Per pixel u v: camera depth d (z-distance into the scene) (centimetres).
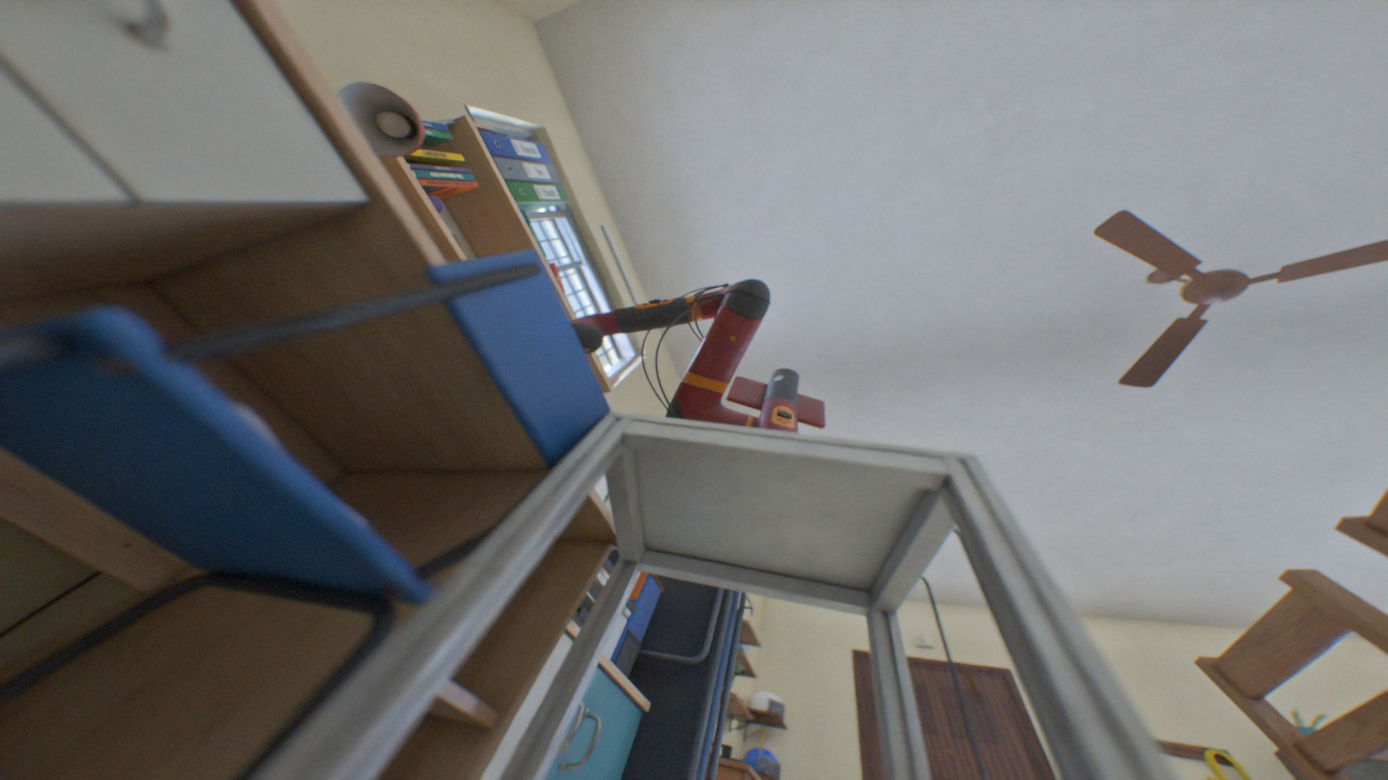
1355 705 265.6
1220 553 280.1
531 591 72.8
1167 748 264.5
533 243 131.2
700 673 114.5
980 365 239.0
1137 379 193.6
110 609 59.1
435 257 51.0
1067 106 166.0
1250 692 77.7
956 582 362.4
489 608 33.4
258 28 38.6
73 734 40.4
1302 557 267.3
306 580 42.5
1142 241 161.7
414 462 79.6
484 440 70.0
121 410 28.0
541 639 63.1
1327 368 200.3
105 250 41.2
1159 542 286.1
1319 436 220.1
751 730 322.5
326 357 66.2
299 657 43.5
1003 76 165.0
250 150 36.8
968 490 44.0
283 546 37.6
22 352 20.7
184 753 36.1
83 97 28.6
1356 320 186.5
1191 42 148.8
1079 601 341.0
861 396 269.9
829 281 229.7
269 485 30.0
